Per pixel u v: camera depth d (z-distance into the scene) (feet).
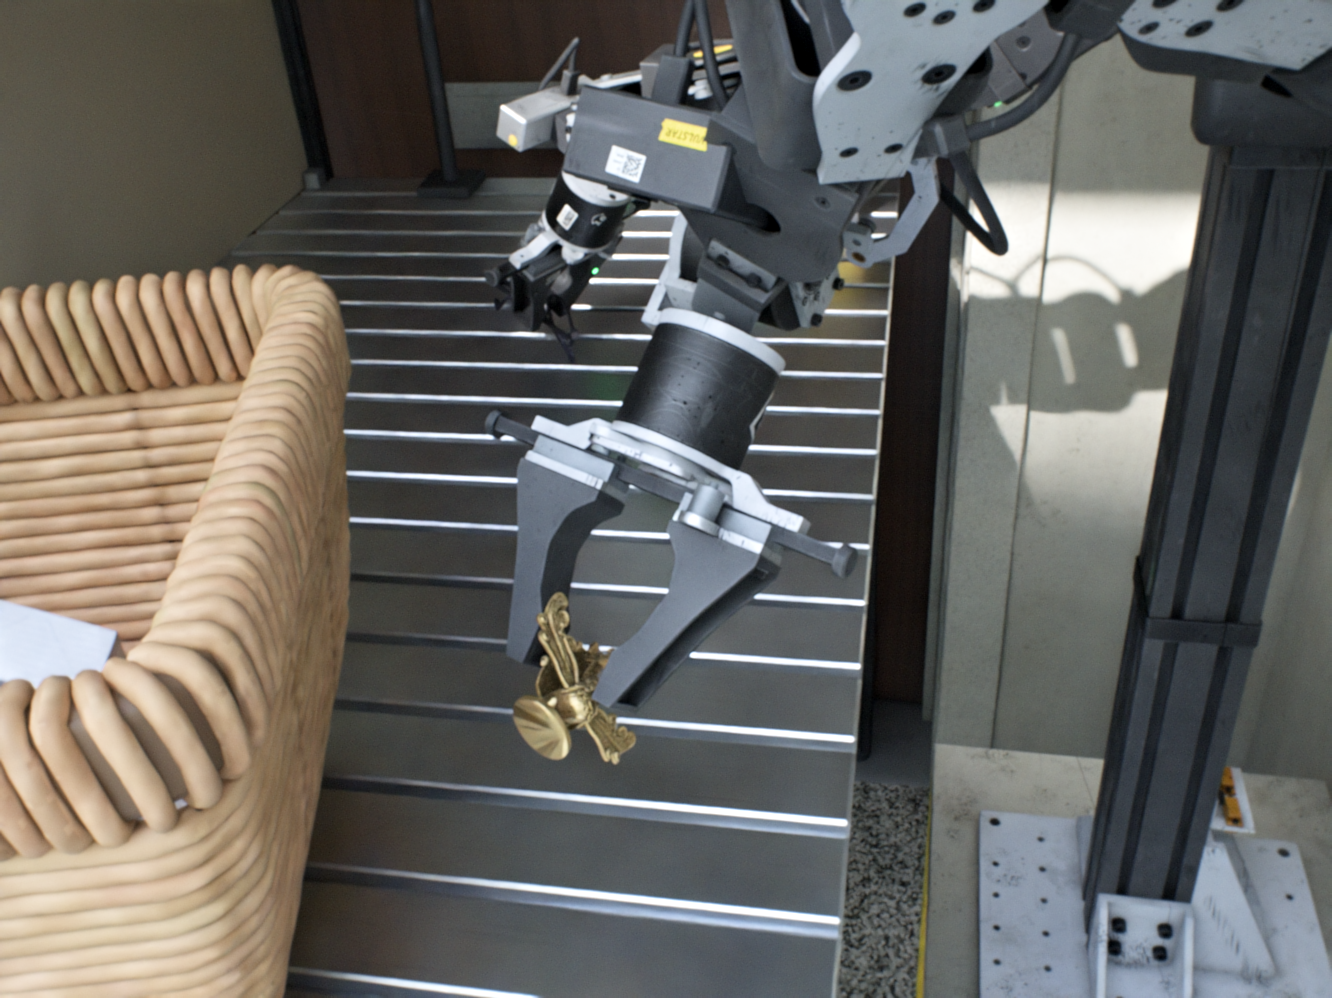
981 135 1.192
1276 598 4.687
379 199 4.499
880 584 5.634
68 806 1.132
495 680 2.289
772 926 1.838
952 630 5.002
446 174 4.484
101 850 1.181
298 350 1.650
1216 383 2.174
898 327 4.941
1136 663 2.570
